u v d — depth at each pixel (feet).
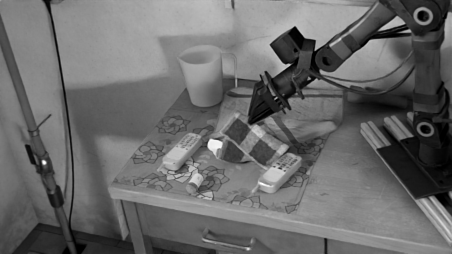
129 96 6.813
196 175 4.805
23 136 7.811
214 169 4.991
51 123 7.494
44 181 8.193
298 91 4.615
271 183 4.672
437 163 4.543
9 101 7.523
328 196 4.623
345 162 4.937
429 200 4.383
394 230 4.284
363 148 5.067
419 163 4.618
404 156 4.752
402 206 4.473
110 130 7.220
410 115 5.228
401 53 5.435
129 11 6.160
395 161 4.711
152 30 6.198
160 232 5.114
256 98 4.800
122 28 6.310
